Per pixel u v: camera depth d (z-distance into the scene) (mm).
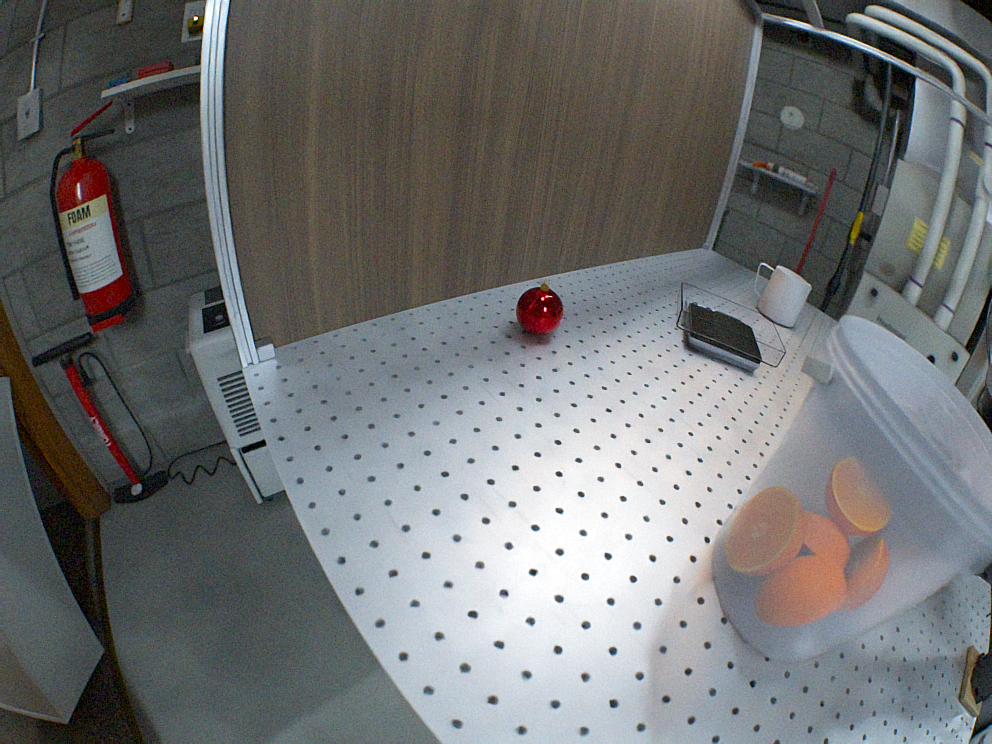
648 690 170
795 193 1426
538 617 211
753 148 1509
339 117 301
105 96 342
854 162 1085
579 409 376
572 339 481
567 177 534
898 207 701
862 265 1015
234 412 775
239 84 223
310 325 414
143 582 695
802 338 617
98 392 766
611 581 234
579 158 525
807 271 1521
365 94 301
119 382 809
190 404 1020
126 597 636
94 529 743
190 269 828
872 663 140
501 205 491
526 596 223
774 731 126
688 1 428
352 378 374
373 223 395
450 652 188
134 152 556
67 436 692
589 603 220
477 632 200
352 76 282
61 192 390
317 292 398
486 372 406
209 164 237
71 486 678
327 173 329
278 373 366
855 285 986
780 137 1359
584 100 462
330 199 348
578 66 418
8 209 338
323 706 602
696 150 717
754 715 141
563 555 249
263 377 358
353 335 434
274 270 351
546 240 585
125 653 509
